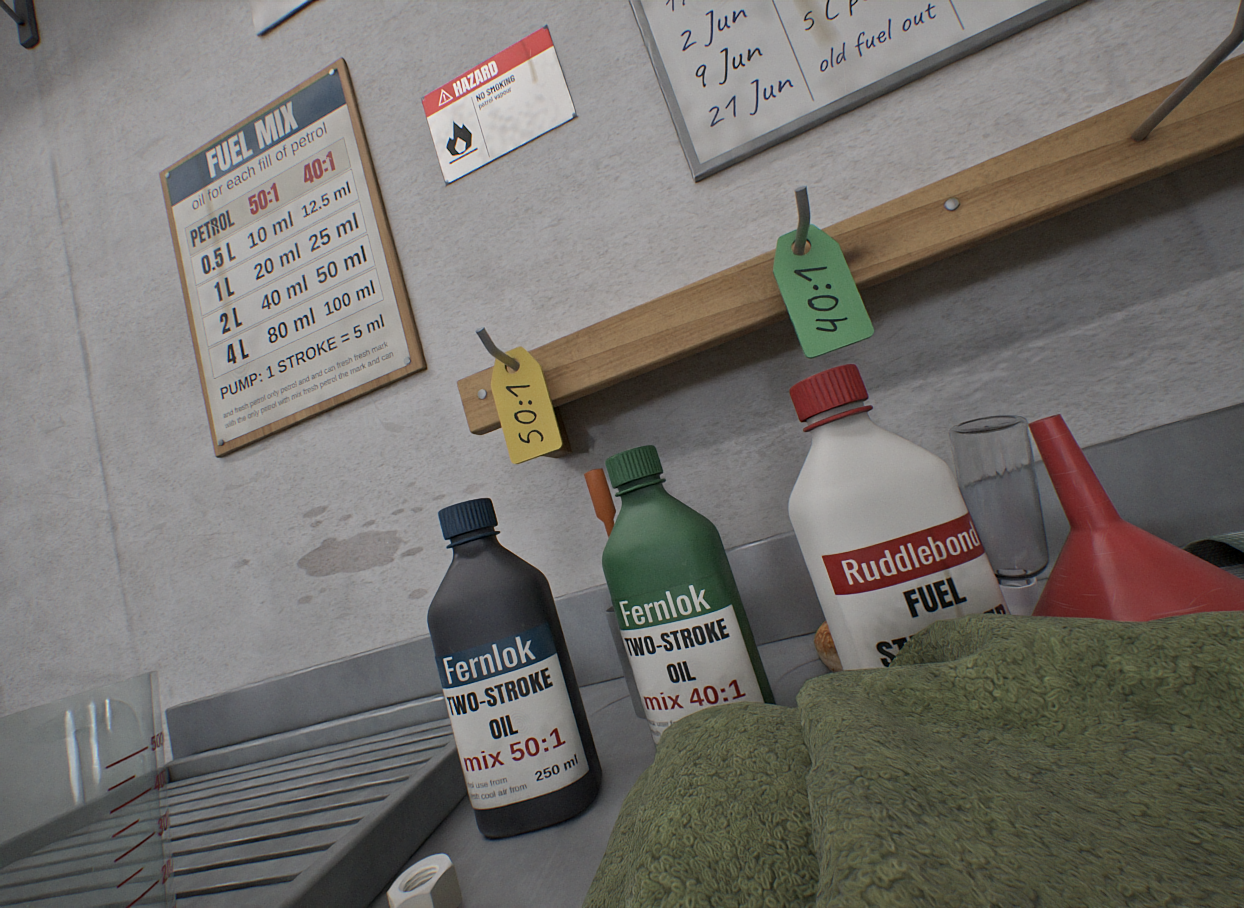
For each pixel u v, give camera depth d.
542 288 0.504
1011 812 0.088
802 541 0.212
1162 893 0.072
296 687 0.508
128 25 0.690
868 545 0.188
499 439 0.508
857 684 0.136
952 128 0.415
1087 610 0.199
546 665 0.241
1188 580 0.184
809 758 0.127
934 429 0.406
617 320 0.368
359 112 0.575
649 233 0.478
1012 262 0.398
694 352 0.363
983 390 0.399
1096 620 0.127
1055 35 0.399
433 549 0.521
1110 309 0.380
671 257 0.471
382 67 0.572
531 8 0.525
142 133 0.671
